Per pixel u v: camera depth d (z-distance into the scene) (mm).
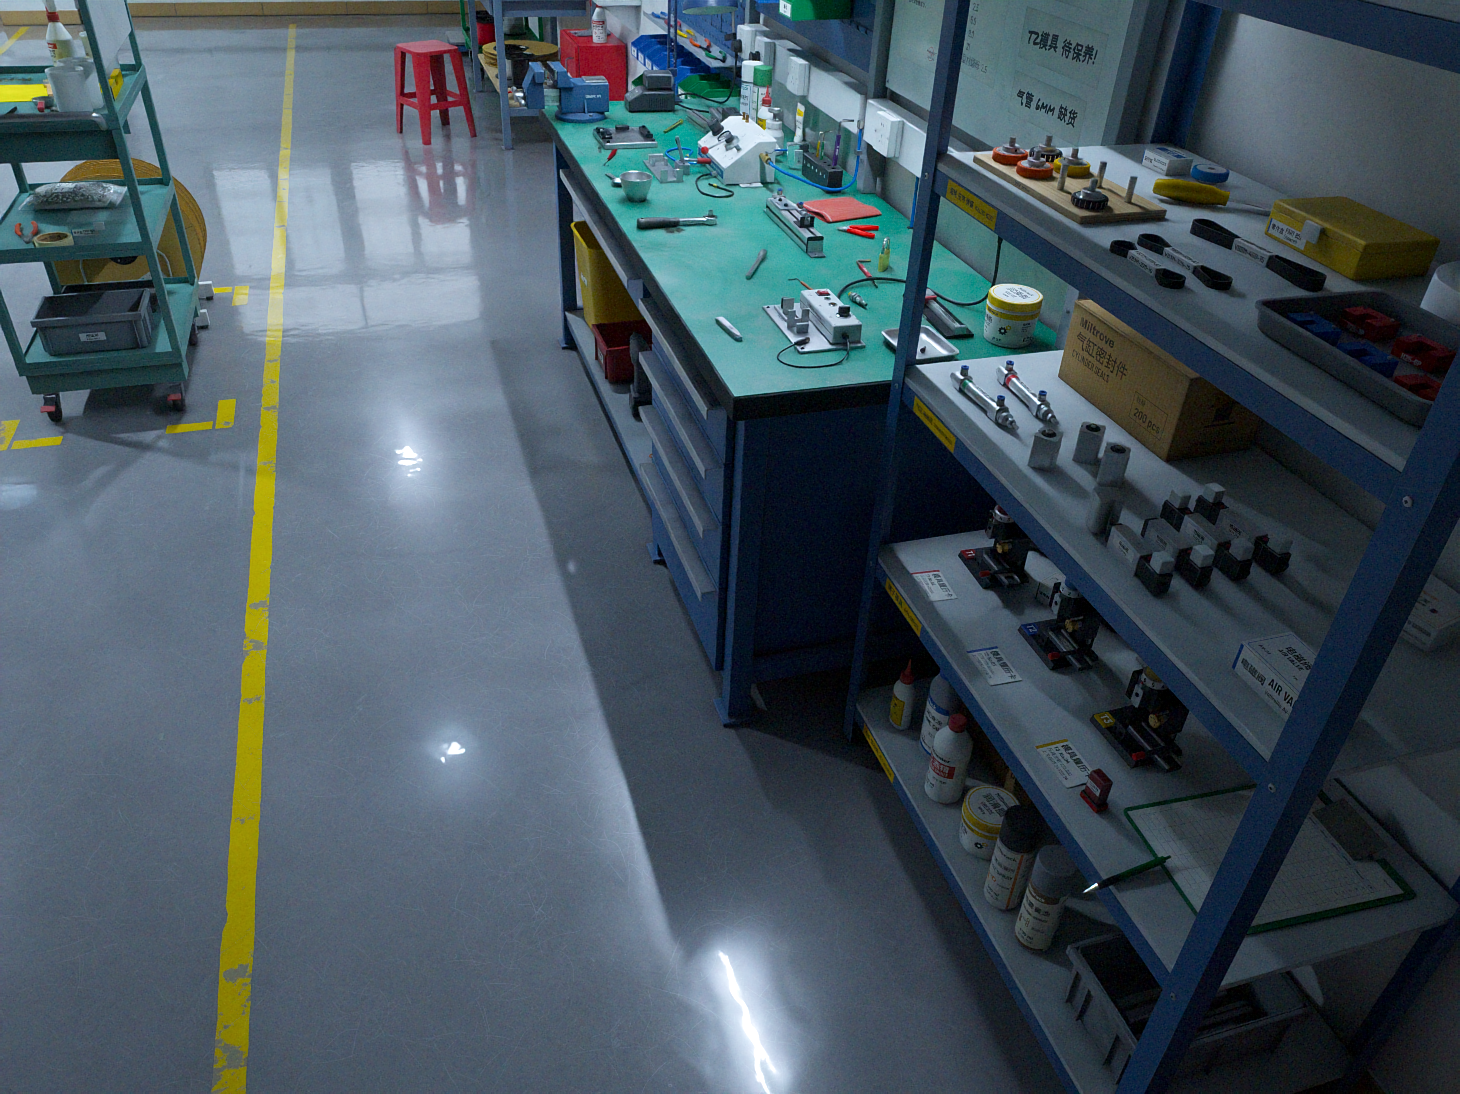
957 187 1612
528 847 2112
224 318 4032
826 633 2424
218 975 1864
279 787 2209
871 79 2735
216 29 8240
